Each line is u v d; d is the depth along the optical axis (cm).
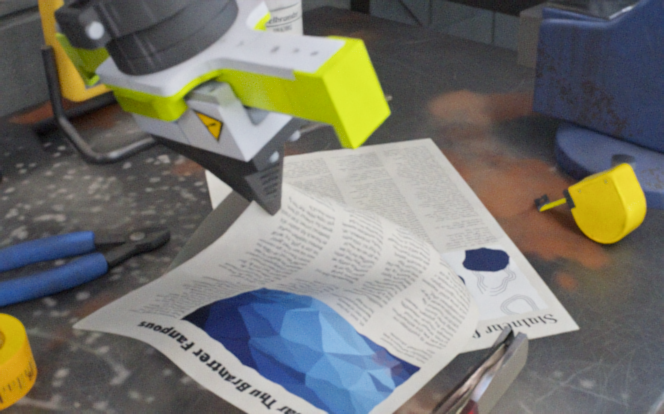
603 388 46.1
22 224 64.6
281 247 40.5
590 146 68.1
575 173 68.2
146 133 79.2
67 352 50.4
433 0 135.3
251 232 38.9
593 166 66.4
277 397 46.4
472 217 63.3
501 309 53.0
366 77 27.8
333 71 26.6
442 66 92.9
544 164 71.0
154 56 30.2
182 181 70.1
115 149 73.6
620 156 65.4
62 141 78.4
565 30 67.2
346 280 45.9
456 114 80.8
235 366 48.4
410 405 45.7
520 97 84.4
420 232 61.6
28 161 74.8
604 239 58.7
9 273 58.4
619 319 51.7
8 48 83.3
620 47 64.2
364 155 73.2
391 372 48.0
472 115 80.5
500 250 59.1
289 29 90.0
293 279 43.8
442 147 74.4
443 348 49.6
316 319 49.7
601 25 64.9
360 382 47.3
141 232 60.6
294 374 48.0
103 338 51.6
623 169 57.2
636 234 60.5
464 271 57.0
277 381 47.5
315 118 28.7
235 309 47.9
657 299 53.3
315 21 109.5
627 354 48.6
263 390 46.9
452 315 50.7
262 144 32.6
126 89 32.1
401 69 92.3
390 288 49.4
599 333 50.5
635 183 57.5
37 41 85.7
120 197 68.0
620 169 57.1
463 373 47.9
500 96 84.7
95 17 28.6
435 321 50.5
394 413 45.2
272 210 38.6
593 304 53.2
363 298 49.7
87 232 60.2
